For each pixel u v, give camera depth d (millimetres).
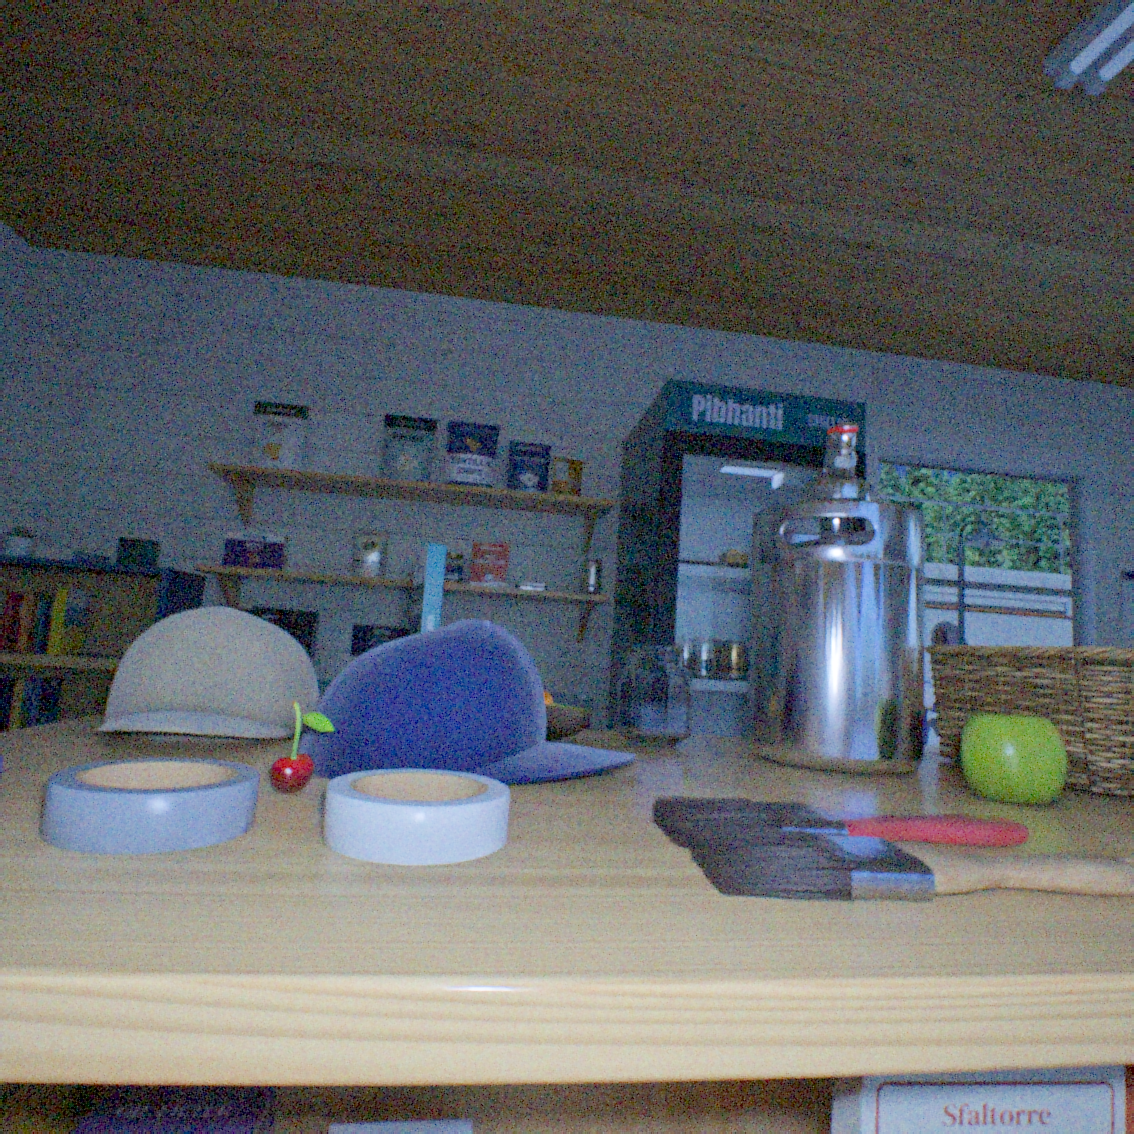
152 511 2307
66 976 186
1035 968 230
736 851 299
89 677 2207
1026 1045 219
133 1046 185
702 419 1923
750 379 2662
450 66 1513
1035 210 1848
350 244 2243
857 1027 212
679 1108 507
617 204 1956
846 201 1874
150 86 1613
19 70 1579
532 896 271
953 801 525
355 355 2462
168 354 2373
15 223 2219
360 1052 192
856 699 621
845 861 290
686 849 351
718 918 260
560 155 1773
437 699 470
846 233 2014
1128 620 2766
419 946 219
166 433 2343
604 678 2450
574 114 1631
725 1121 510
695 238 2092
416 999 196
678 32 1392
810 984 213
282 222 2141
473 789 366
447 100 1611
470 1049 196
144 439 2330
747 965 221
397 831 300
